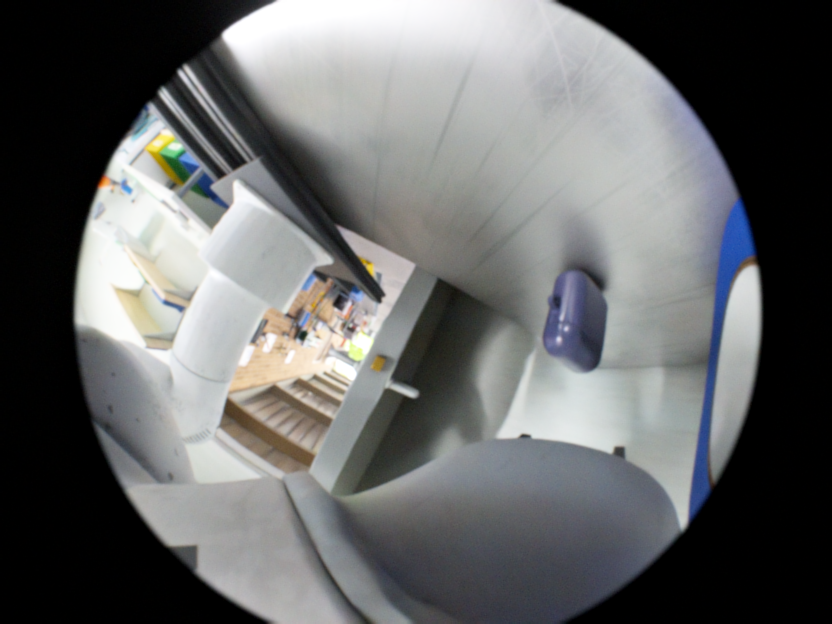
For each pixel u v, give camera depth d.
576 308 0.091
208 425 0.140
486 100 0.052
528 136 0.058
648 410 0.121
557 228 0.091
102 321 0.586
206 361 0.138
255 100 0.069
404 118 0.072
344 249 0.221
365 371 0.273
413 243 0.170
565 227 0.088
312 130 0.091
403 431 0.824
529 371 0.347
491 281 0.168
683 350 0.090
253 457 0.954
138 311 0.693
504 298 0.182
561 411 0.235
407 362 1.191
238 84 0.054
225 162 0.113
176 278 0.930
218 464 0.787
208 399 0.140
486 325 0.632
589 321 0.091
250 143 0.090
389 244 0.188
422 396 0.853
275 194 0.129
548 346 0.098
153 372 0.107
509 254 0.129
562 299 0.098
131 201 0.760
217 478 0.755
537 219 0.093
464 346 0.716
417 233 0.155
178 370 0.120
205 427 0.136
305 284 1.990
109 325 0.626
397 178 0.111
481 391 0.466
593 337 0.091
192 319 0.133
